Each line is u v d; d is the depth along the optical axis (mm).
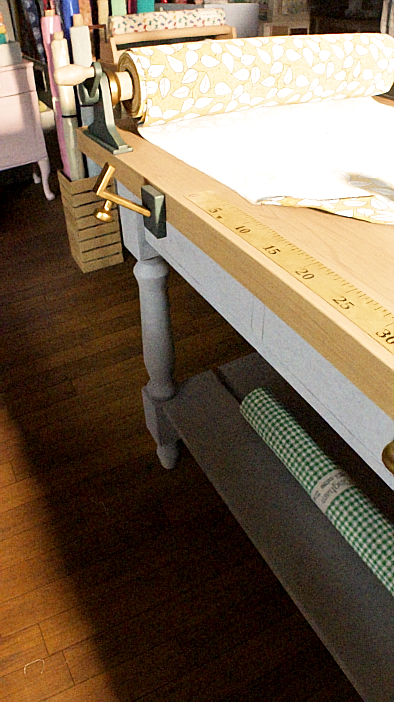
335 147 698
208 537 1183
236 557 1138
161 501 1269
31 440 1442
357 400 476
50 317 1923
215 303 709
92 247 2116
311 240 470
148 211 596
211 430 1096
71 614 1038
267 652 961
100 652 972
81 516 1239
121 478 1330
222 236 487
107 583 1096
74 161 1885
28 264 2262
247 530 907
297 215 514
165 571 1117
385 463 406
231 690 905
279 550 865
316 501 895
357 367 361
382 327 361
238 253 469
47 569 1124
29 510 1254
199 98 731
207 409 1145
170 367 1109
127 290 2046
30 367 1697
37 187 3043
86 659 961
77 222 2016
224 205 537
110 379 1636
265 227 492
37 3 2884
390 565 754
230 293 657
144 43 2628
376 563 775
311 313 394
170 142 731
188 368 1663
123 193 867
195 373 1643
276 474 996
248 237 476
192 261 734
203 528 1203
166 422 1201
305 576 822
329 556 849
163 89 693
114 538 1189
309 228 490
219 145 711
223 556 1142
